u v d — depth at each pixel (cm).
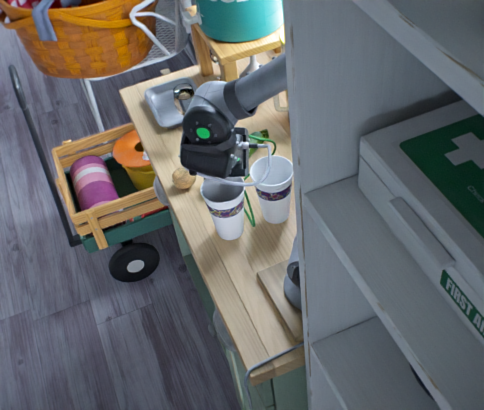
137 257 202.4
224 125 81.7
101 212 184.1
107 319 201.9
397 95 65.5
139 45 218.5
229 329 105.7
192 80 152.6
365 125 66.6
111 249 222.3
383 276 61.2
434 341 55.8
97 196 193.4
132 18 202.1
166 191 130.2
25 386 188.3
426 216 56.3
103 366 190.2
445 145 61.6
